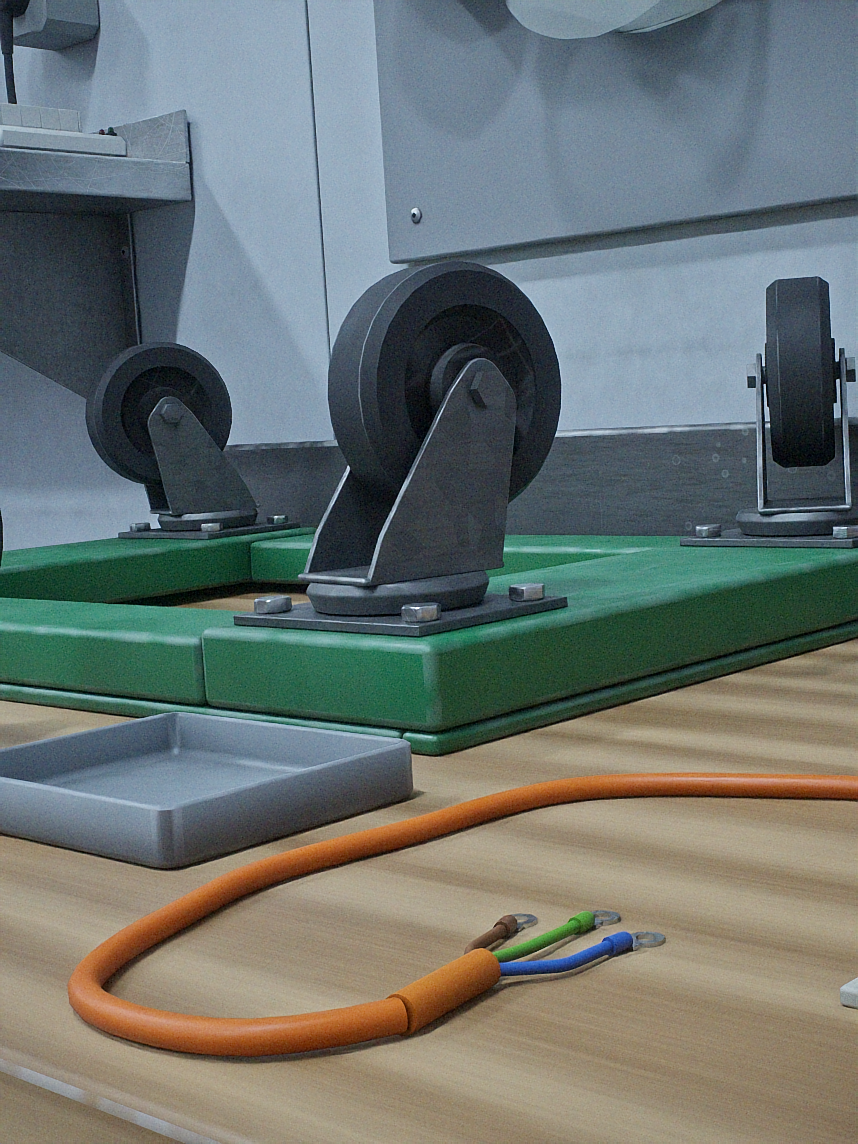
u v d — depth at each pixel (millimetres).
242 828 477
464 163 1126
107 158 1271
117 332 1400
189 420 1179
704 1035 322
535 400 682
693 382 1042
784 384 862
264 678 644
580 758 573
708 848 452
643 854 450
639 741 595
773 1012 331
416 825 472
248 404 1321
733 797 506
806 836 458
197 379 1188
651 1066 308
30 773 563
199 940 399
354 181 1217
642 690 675
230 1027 322
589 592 706
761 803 497
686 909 400
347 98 1213
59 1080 324
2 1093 337
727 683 701
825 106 945
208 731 594
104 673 713
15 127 1230
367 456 646
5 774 556
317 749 557
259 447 1284
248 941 396
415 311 643
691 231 1030
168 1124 301
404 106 1157
